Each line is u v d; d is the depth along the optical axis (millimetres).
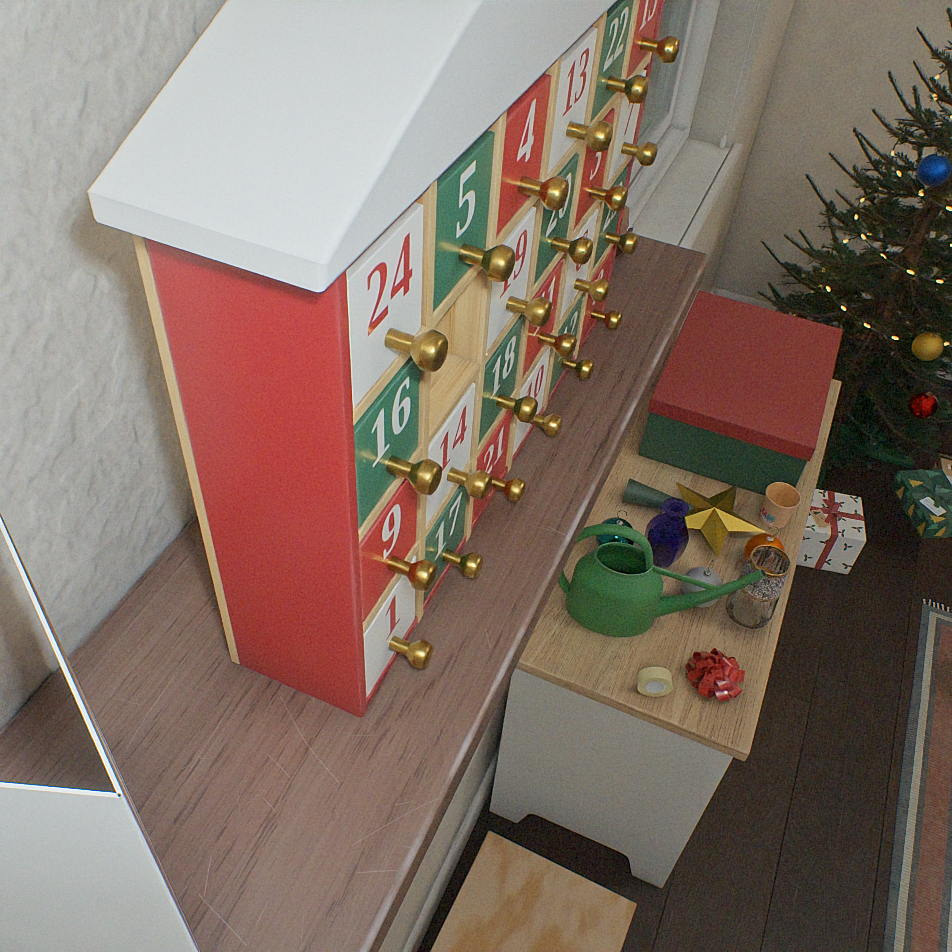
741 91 2039
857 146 2560
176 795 346
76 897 200
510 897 1551
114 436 368
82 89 294
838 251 2492
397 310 268
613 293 595
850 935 1699
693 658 1410
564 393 523
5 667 353
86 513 368
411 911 1496
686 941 1674
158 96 233
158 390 385
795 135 2608
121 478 382
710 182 2008
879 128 2507
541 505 461
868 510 2465
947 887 1766
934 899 1749
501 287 357
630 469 1715
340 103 226
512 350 403
